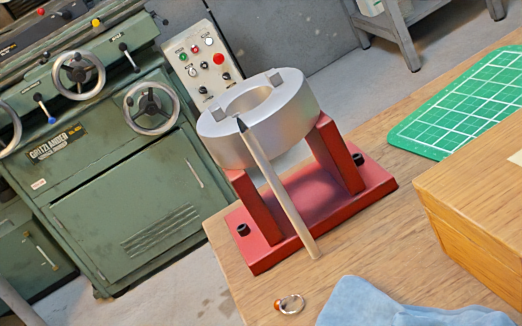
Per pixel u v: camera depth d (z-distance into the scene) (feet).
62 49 6.528
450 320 1.311
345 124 8.333
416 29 9.788
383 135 2.067
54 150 6.511
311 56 10.119
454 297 1.371
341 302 1.461
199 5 9.315
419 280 1.460
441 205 1.307
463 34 8.880
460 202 1.257
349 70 9.706
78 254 7.015
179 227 7.175
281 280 1.697
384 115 2.173
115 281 7.207
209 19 9.433
